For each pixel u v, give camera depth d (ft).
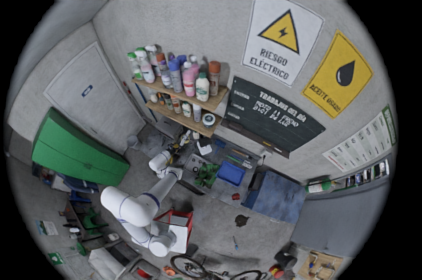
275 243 3.847
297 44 0.762
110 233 4.073
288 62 1.060
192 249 4.172
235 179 3.546
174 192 5.898
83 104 3.075
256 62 1.381
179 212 4.814
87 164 3.254
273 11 0.581
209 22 1.141
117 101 4.915
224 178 3.578
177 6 0.991
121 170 5.680
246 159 3.868
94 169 3.701
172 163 3.853
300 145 2.063
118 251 2.849
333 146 1.354
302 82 1.136
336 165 1.514
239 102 2.253
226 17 0.972
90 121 3.760
